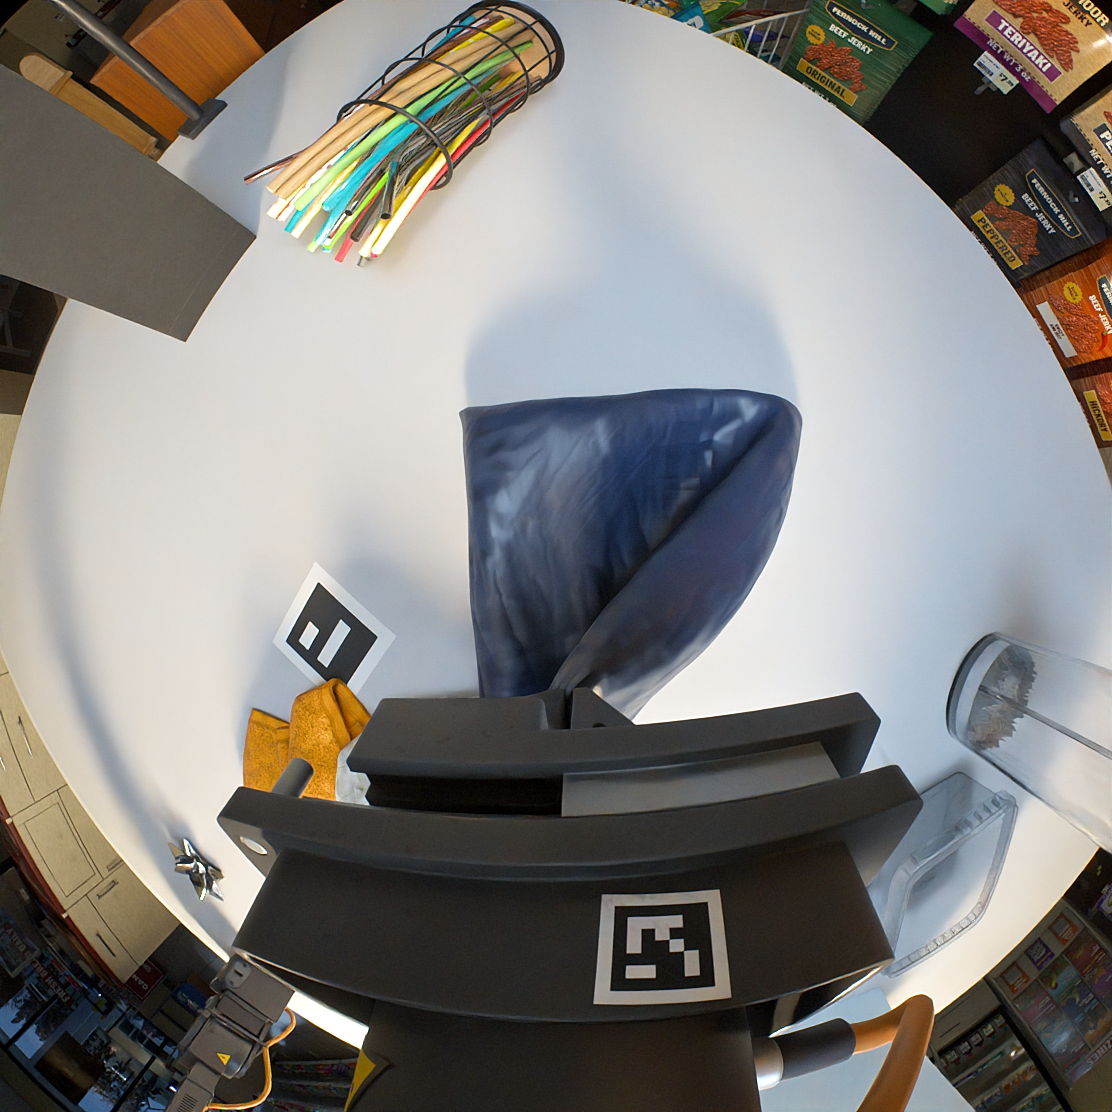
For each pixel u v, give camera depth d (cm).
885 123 32.5
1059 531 21.0
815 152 18.7
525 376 22.8
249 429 24.0
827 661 23.8
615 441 20.4
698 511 17.4
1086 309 20.5
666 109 19.1
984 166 24.4
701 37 16.9
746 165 19.6
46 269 8.7
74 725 30.4
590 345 22.3
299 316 22.8
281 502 24.5
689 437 21.3
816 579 23.2
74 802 90.5
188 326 22.6
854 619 23.4
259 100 19.3
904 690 23.7
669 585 14.9
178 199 14.0
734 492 17.4
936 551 22.4
